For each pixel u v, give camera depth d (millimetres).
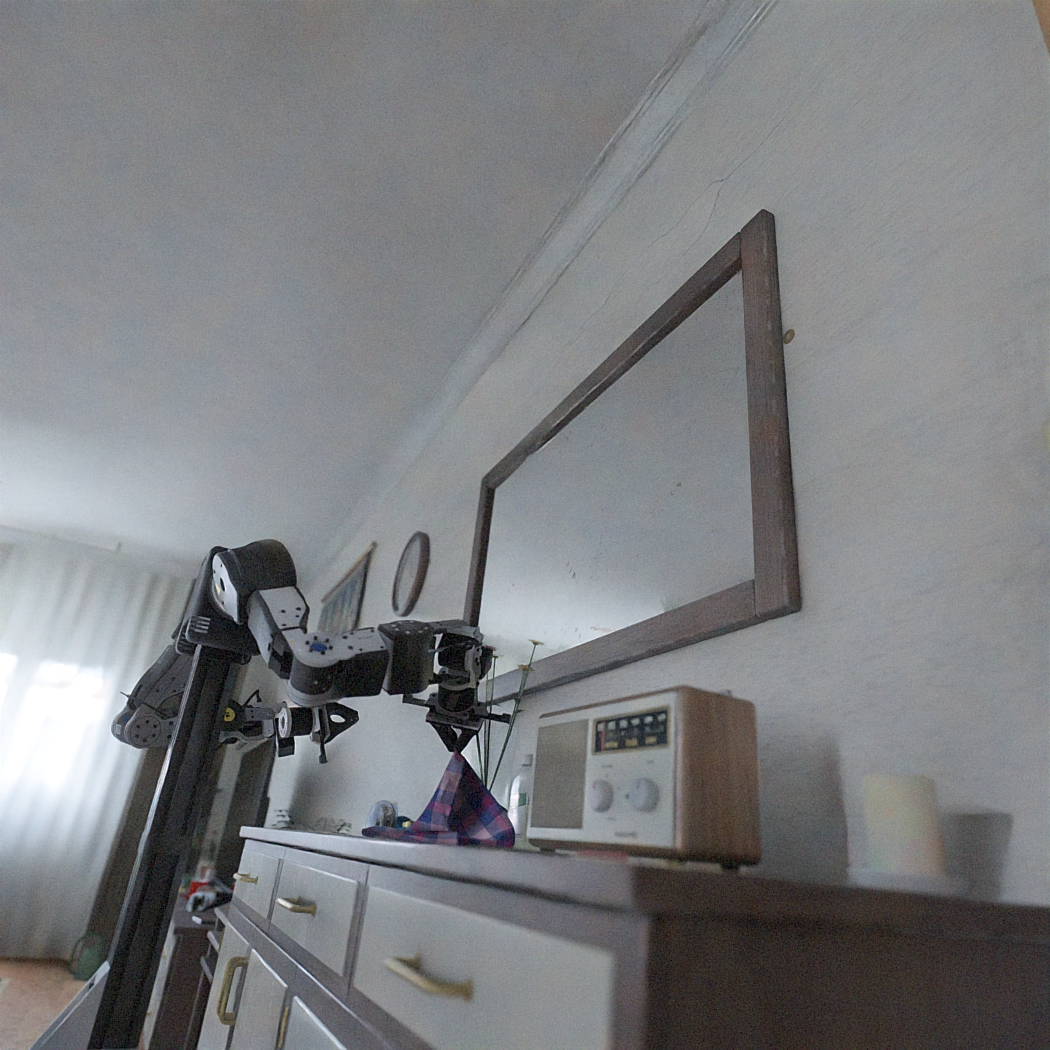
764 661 1021
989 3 974
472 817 1158
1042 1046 537
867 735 842
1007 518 761
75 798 4558
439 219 2187
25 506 4600
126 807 4567
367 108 1877
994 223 874
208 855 4917
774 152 1347
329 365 2918
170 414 3388
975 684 745
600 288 1922
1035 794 668
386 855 820
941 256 932
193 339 2845
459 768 1147
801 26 1379
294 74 1812
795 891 469
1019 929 550
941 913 520
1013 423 784
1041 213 821
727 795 727
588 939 472
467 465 2586
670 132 1763
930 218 966
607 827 777
